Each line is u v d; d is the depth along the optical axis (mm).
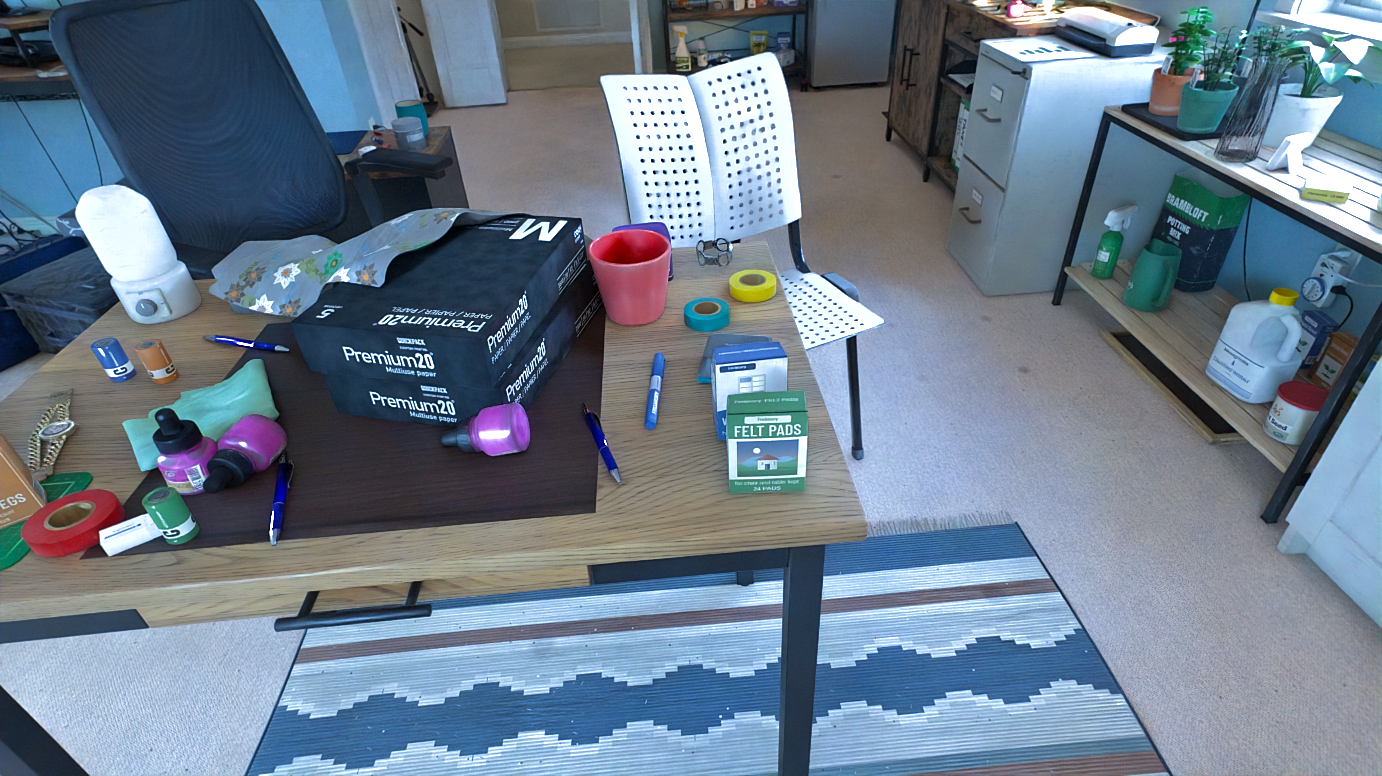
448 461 772
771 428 668
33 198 3192
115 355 906
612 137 4147
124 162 1417
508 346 797
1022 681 1364
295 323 773
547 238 923
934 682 1368
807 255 2840
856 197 3288
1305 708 1314
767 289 1015
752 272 1055
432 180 2136
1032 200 2329
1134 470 1808
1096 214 2374
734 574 1589
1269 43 2039
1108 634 1443
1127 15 2492
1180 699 1333
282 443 774
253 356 957
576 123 4393
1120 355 2197
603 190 3490
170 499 671
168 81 1521
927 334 2345
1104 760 1245
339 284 842
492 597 1568
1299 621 1454
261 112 1668
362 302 805
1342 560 1430
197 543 693
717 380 736
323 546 684
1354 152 1722
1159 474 1793
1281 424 1644
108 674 1470
